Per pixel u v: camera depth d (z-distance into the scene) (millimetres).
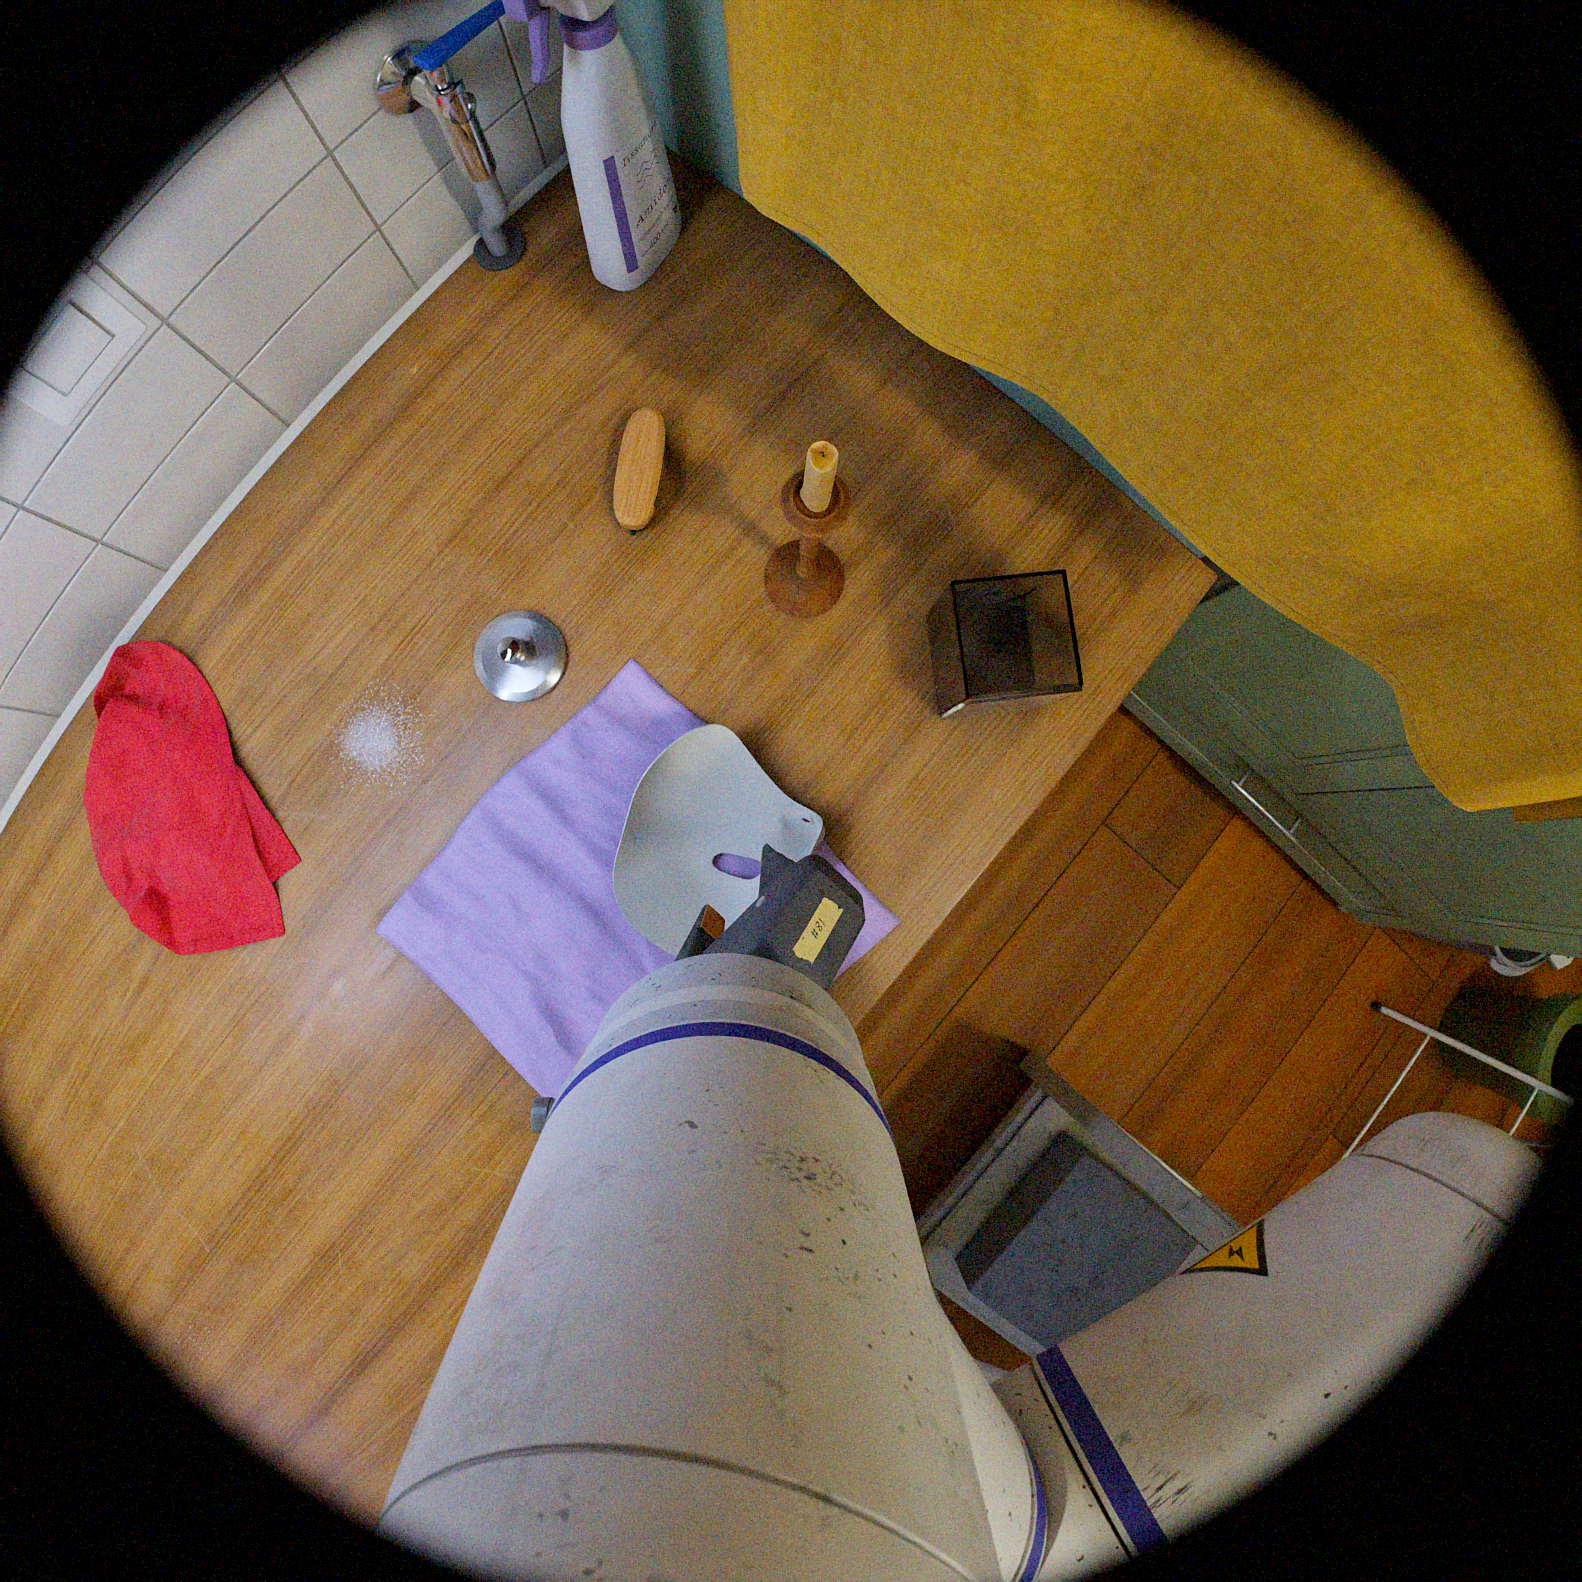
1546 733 214
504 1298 116
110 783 505
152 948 524
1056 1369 177
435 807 534
